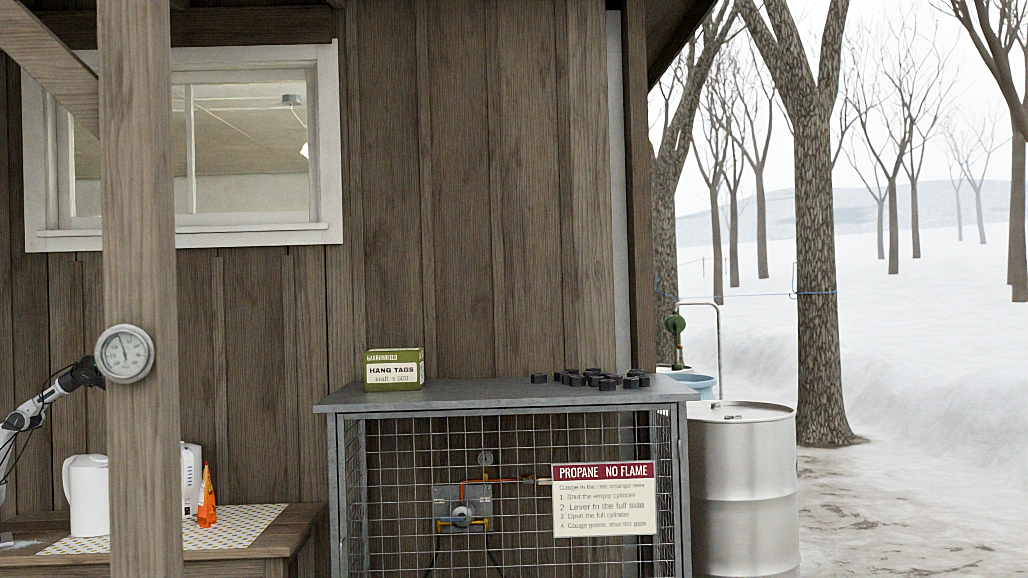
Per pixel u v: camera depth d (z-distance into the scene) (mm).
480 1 3111
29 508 3066
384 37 3104
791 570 3374
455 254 3100
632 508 2532
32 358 3072
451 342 3096
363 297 3086
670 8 3828
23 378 3071
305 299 3090
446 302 3098
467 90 3107
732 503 3305
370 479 3087
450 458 3092
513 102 3109
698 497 3353
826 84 8302
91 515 2669
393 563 3085
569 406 2536
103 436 3073
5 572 2542
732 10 14548
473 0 3111
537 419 3098
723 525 3316
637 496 2532
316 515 2905
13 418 2565
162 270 1533
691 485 3377
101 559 2509
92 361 2588
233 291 3086
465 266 3100
